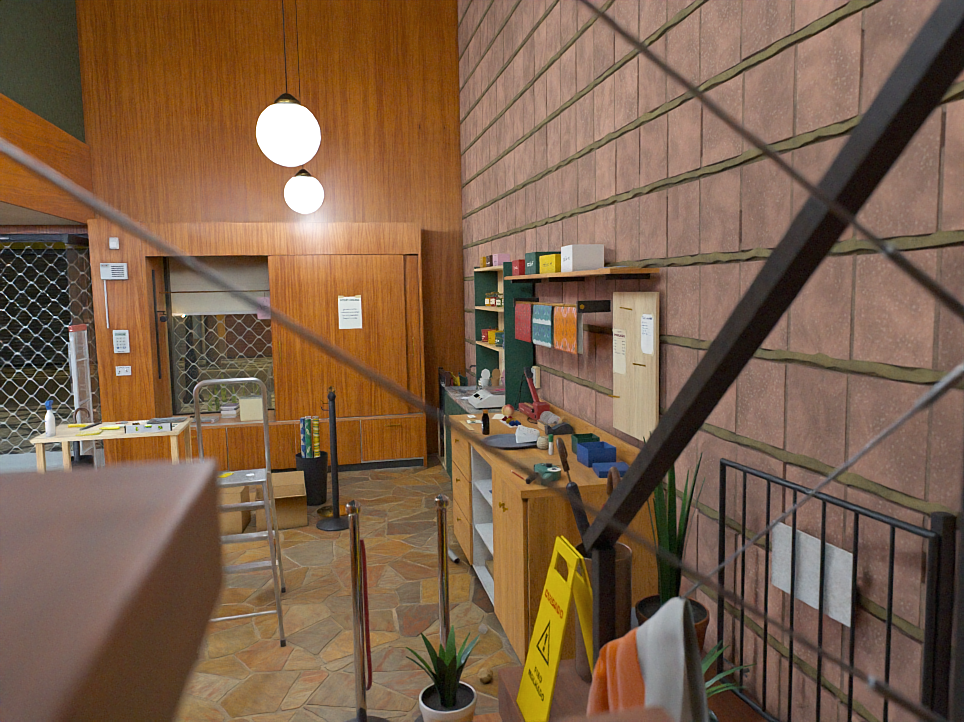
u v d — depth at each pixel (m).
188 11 6.598
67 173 5.928
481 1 6.073
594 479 3.057
